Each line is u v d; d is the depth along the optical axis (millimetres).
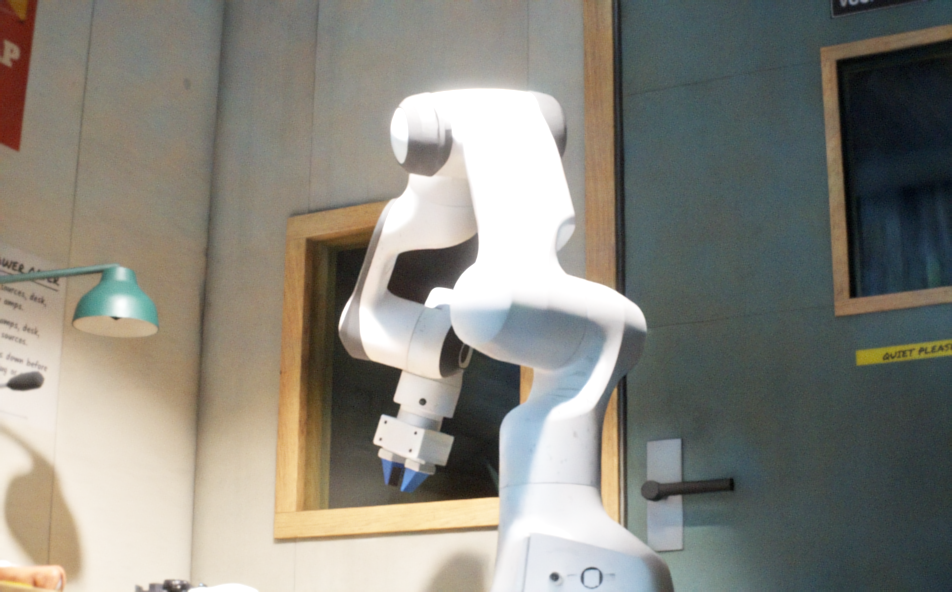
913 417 2506
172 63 3243
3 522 2694
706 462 2653
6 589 1666
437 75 3096
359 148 3142
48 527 2786
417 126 2028
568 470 1788
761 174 2729
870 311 2575
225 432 3133
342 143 3165
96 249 2985
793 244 2671
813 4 2756
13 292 2776
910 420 2507
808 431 2583
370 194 3103
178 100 3247
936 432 2482
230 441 3122
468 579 2808
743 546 2588
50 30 2939
